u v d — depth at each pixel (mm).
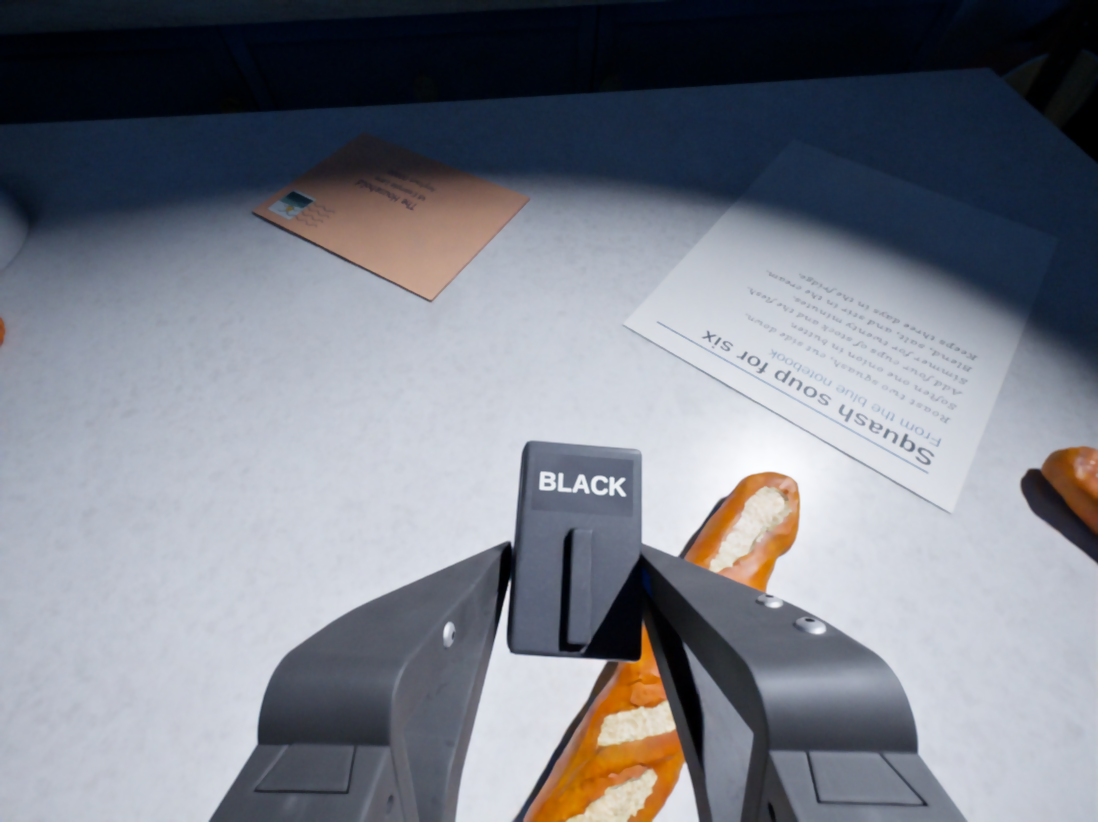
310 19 540
